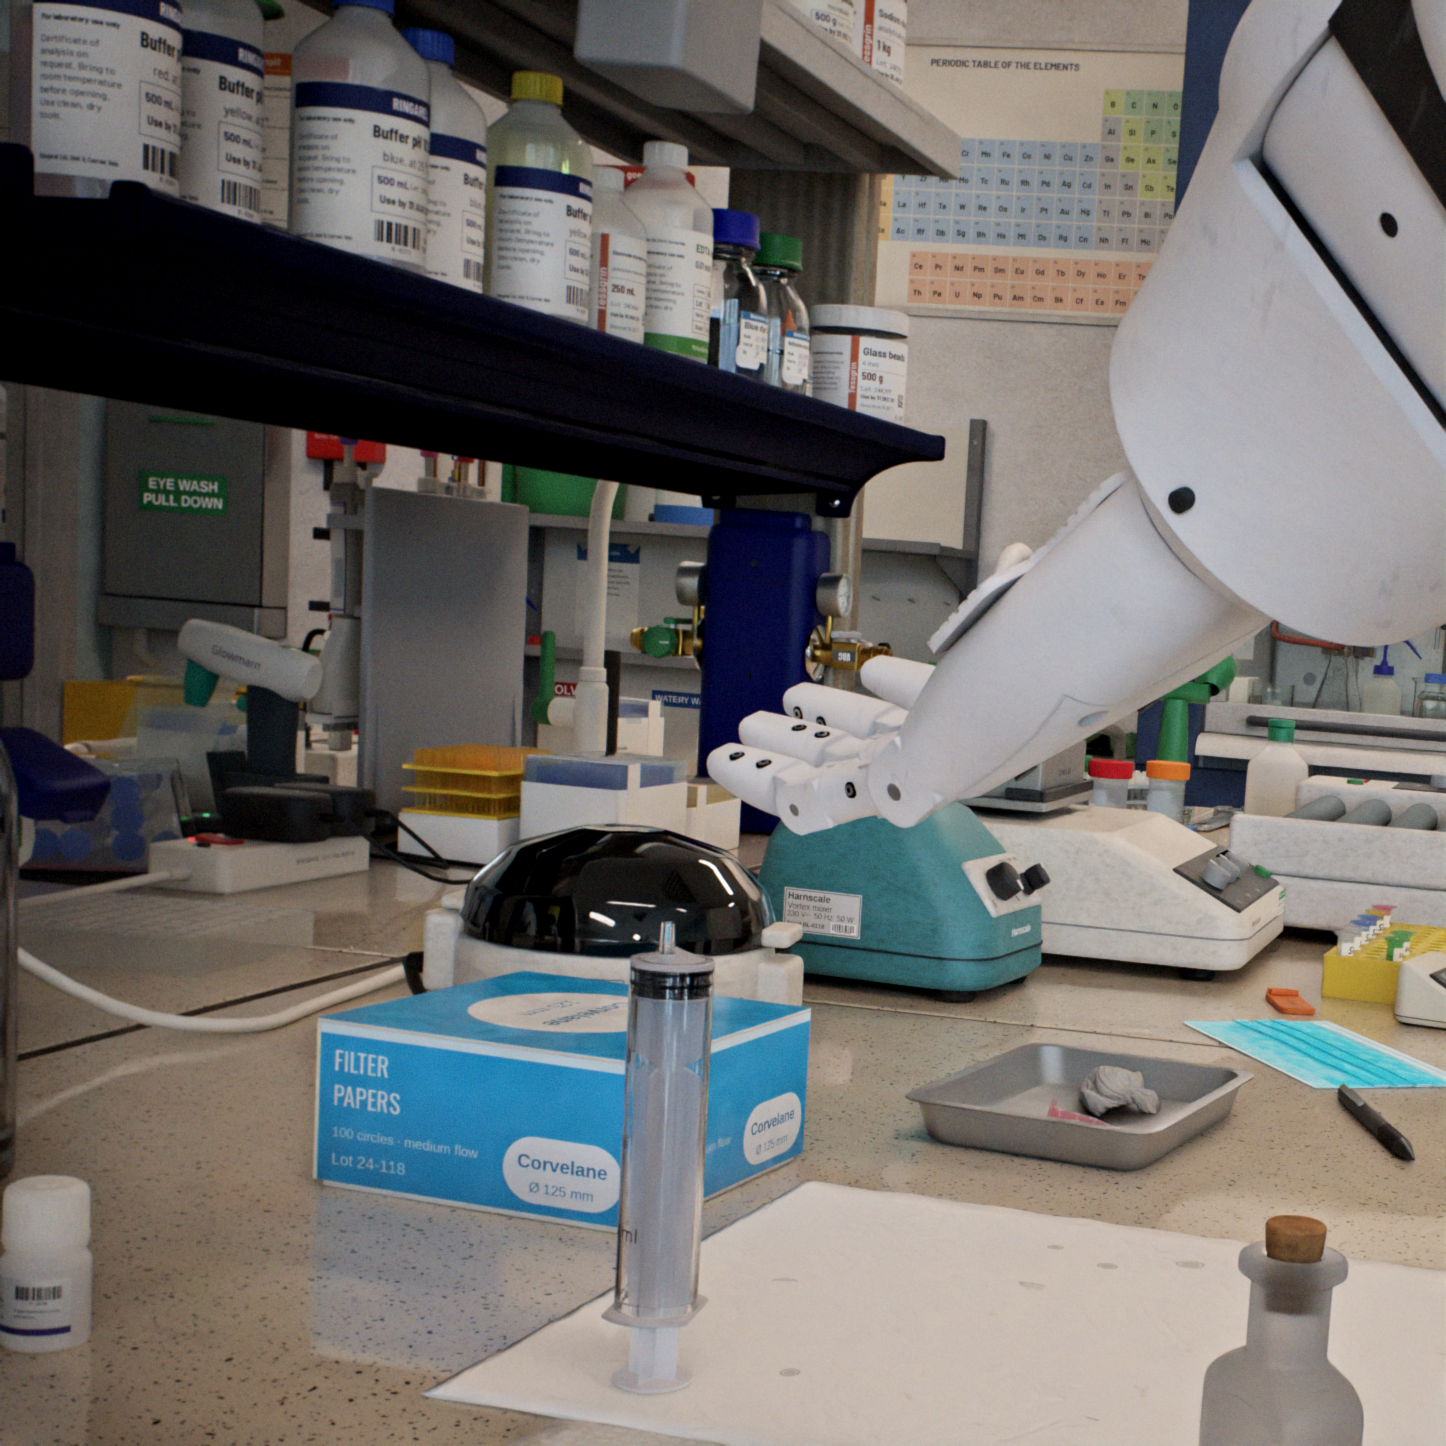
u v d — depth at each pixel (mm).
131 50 1034
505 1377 659
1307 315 356
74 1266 657
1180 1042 1262
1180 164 3846
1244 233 357
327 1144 844
